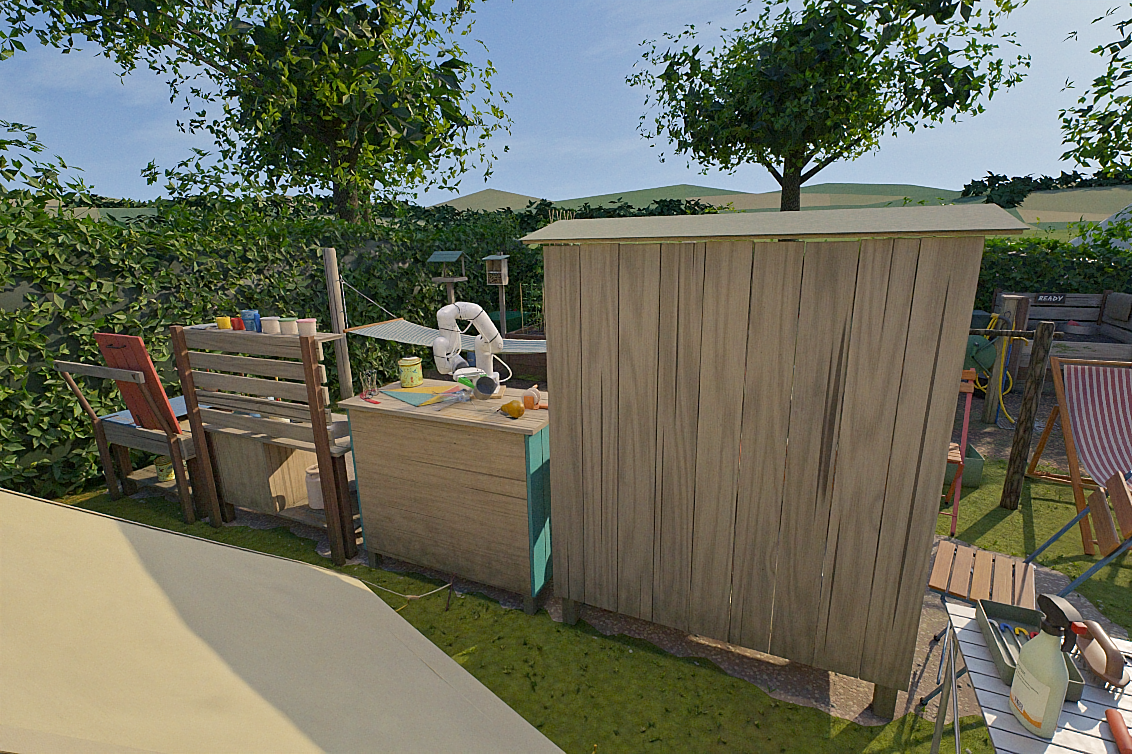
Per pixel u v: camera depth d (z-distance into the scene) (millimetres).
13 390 3430
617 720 1878
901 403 1578
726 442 1825
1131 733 1022
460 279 6612
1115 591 2484
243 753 648
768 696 1961
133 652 775
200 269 4481
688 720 1871
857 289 1556
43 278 3545
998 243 6108
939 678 1884
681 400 1856
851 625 1796
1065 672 984
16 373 3354
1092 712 1069
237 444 3052
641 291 1823
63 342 3638
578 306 1933
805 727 1835
